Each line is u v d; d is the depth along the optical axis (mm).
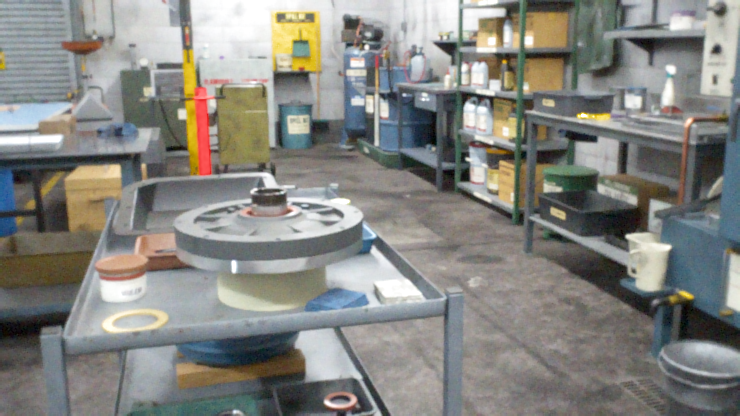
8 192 4945
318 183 6835
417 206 5823
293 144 9123
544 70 5200
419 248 4617
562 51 5083
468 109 6022
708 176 3918
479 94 6285
